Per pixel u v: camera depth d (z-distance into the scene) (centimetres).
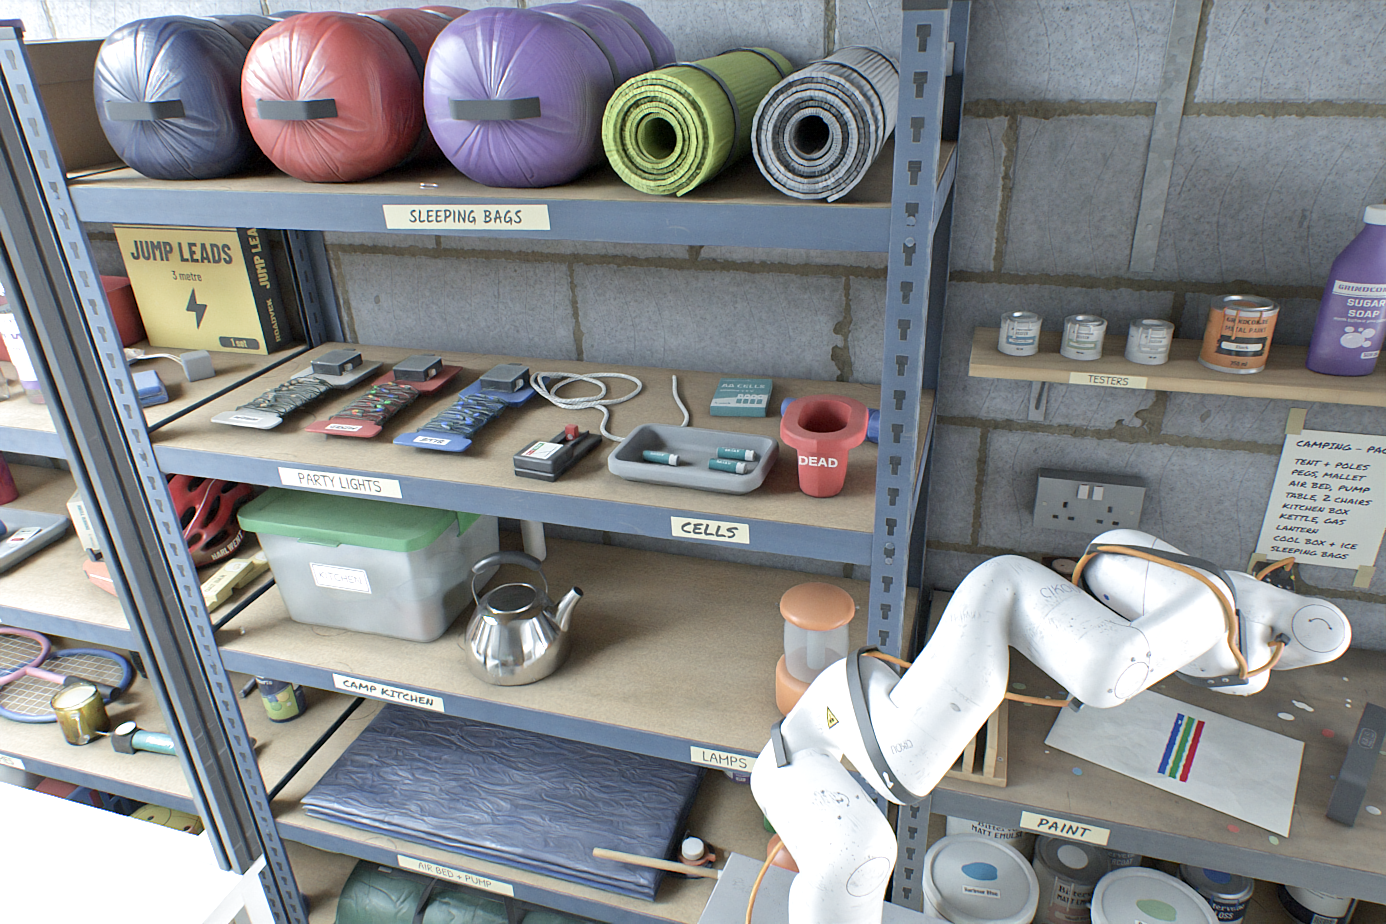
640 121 94.3
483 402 136.8
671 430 125.6
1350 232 117.7
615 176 109.5
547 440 130.2
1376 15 107.6
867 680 93.9
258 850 130.2
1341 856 107.1
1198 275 125.0
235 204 111.4
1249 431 131.8
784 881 119.5
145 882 127.6
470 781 167.3
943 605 153.1
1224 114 116.2
